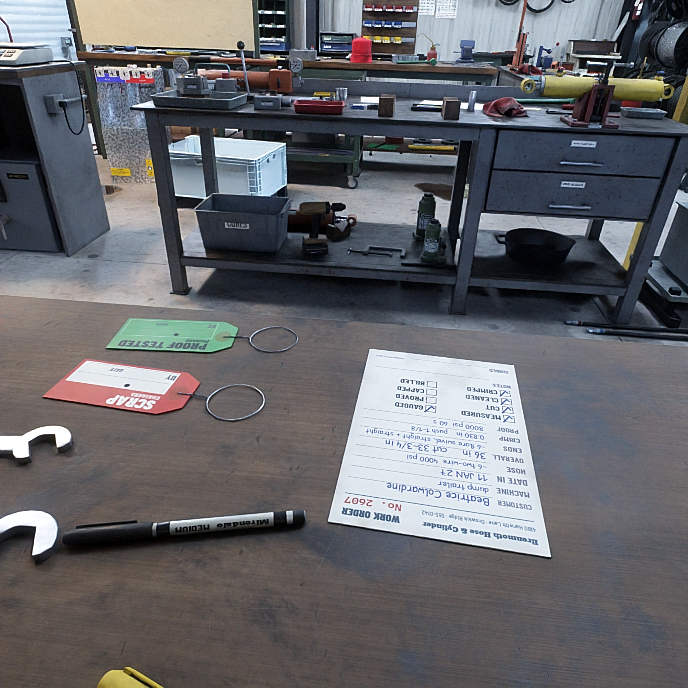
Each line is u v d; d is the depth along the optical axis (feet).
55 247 9.786
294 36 26.578
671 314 8.077
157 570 0.998
